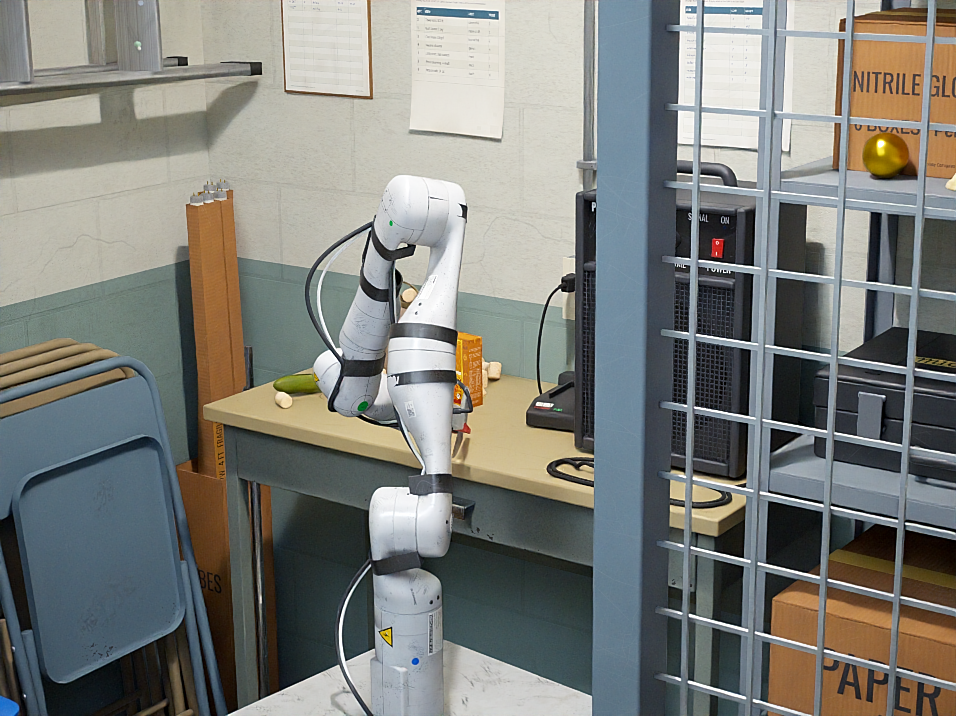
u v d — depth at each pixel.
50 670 3.171
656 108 1.104
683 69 2.985
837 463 2.576
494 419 3.076
